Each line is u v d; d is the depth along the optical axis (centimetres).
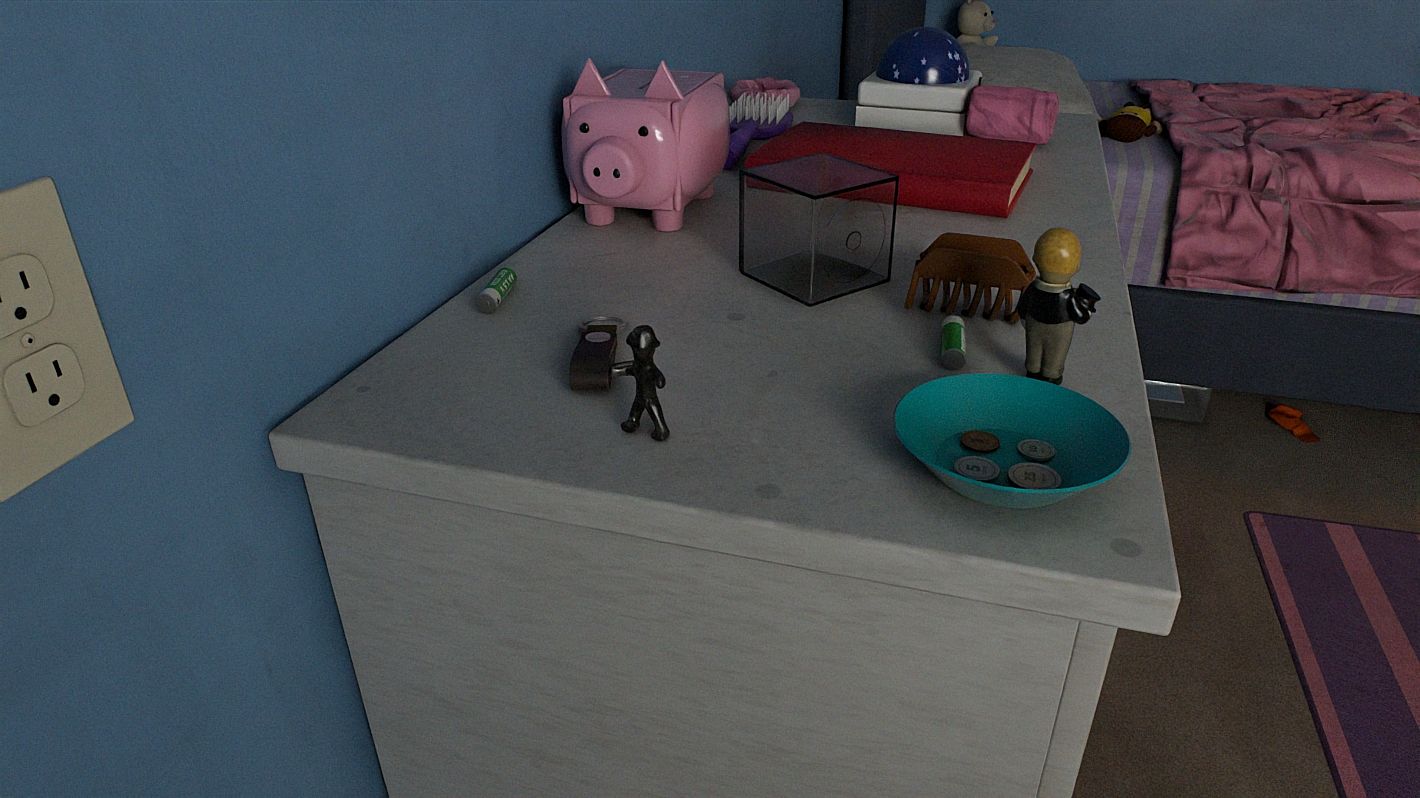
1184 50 264.5
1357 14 247.9
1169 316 199.7
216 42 45.0
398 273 61.7
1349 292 187.0
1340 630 155.9
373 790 67.3
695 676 51.3
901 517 43.4
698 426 50.7
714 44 117.4
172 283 44.6
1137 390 53.5
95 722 43.7
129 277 42.3
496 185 72.1
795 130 94.5
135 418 43.7
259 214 49.3
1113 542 41.5
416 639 57.3
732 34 124.0
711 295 66.1
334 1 52.4
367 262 58.5
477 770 61.8
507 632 54.4
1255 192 182.6
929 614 44.6
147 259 43.1
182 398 46.2
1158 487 45.1
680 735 54.0
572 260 72.4
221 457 49.2
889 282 67.7
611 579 49.8
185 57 43.4
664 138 72.2
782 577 46.2
